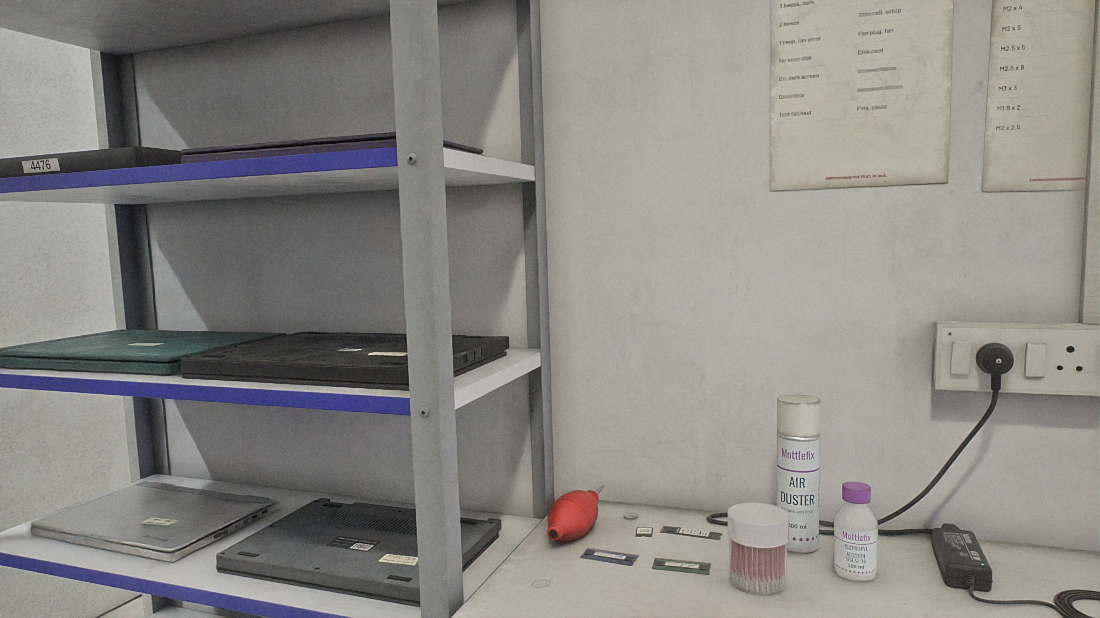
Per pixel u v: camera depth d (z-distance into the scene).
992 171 0.877
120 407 2.338
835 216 0.944
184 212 1.322
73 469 2.198
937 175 0.897
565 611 0.781
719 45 0.970
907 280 0.923
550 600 0.805
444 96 1.117
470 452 1.172
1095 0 0.822
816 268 0.959
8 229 2.019
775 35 0.943
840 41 0.918
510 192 1.097
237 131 1.260
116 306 1.388
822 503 0.991
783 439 0.897
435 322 0.771
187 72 1.283
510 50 1.072
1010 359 0.842
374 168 0.787
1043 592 0.791
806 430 0.882
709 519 1.003
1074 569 0.840
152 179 0.887
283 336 1.121
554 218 1.078
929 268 0.913
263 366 0.899
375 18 1.143
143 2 1.041
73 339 1.180
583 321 1.080
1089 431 0.873
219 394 0.889
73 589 2.204
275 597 0.912
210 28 1.178
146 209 1.353
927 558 0.878
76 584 2.212
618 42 1.016
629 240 1.042
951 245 0.902
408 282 0.776
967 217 0.892
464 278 1.140
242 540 1.030
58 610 2.162
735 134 0.975
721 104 0.977
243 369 0.911
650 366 1.052
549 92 1.058
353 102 1.174
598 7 1.020
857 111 0.920
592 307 1.073
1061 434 0.884
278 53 1.213
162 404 1.390
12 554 1.064
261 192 1.128
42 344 1.131
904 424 0.944
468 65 1.097
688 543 0.940
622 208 1.040
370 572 0.920
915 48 0.890
